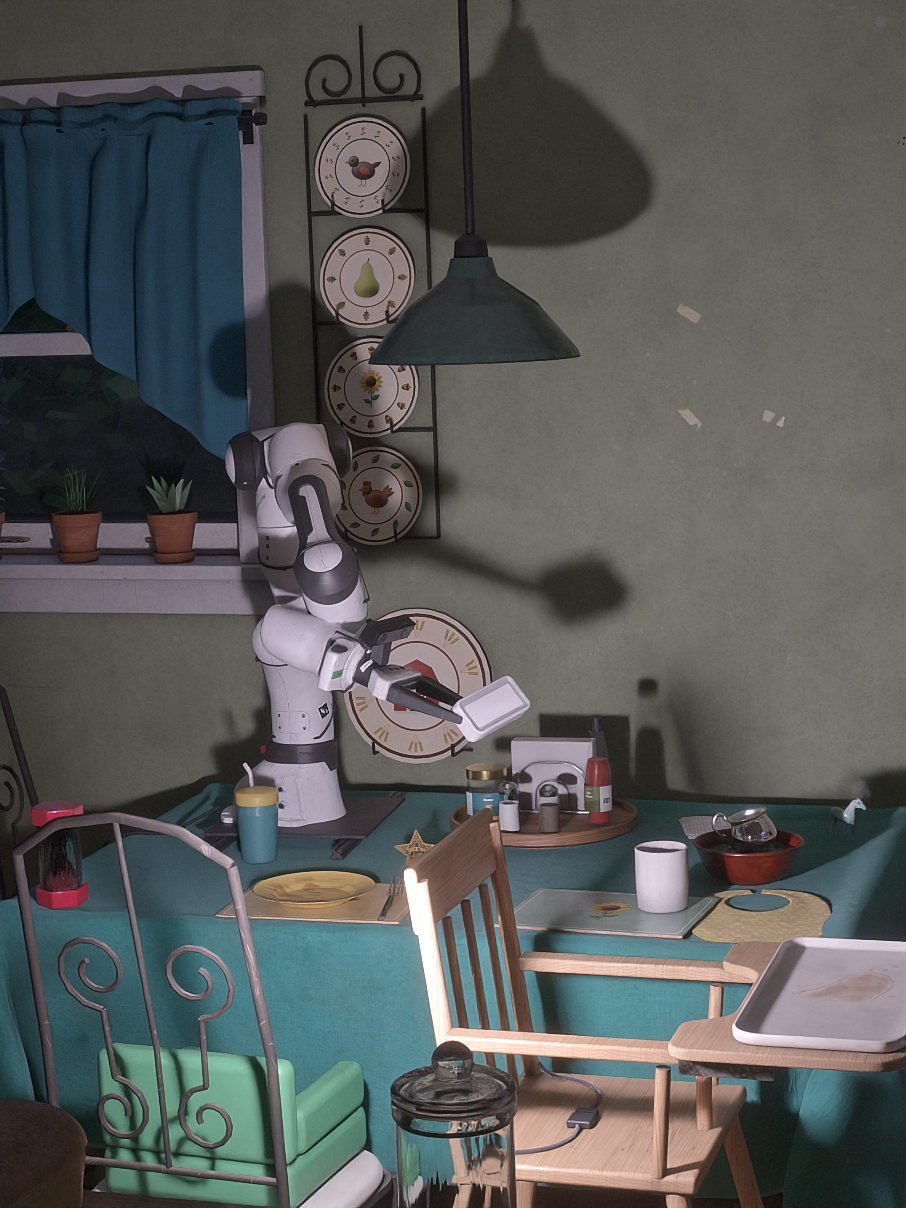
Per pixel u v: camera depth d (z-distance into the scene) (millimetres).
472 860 3339
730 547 4503
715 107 4392
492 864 3419
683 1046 2988
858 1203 3439
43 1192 2049
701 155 4412
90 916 3813
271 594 4768
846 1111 3437
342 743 4789
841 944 3365
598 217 4484
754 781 4555
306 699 4274
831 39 4314
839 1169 3431
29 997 3877
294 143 4636
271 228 4675
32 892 3957
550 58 4467
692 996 3526
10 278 4739
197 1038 3781
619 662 4598
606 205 4477
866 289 4360
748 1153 3407
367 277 4603
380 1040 3689
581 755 4290
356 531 4674
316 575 3792
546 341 3861
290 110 4628
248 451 4123
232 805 4351
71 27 4735
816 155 4351
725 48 4371
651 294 4476
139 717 4911
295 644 3831
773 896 3816
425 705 3727
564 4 4445
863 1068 2915
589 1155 3156
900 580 4419
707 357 4463
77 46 4737
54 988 3850
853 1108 3439
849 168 4338
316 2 4582
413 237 4594
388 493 4654
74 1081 3866
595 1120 3273
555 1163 3132
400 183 4551
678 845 3760
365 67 4573
